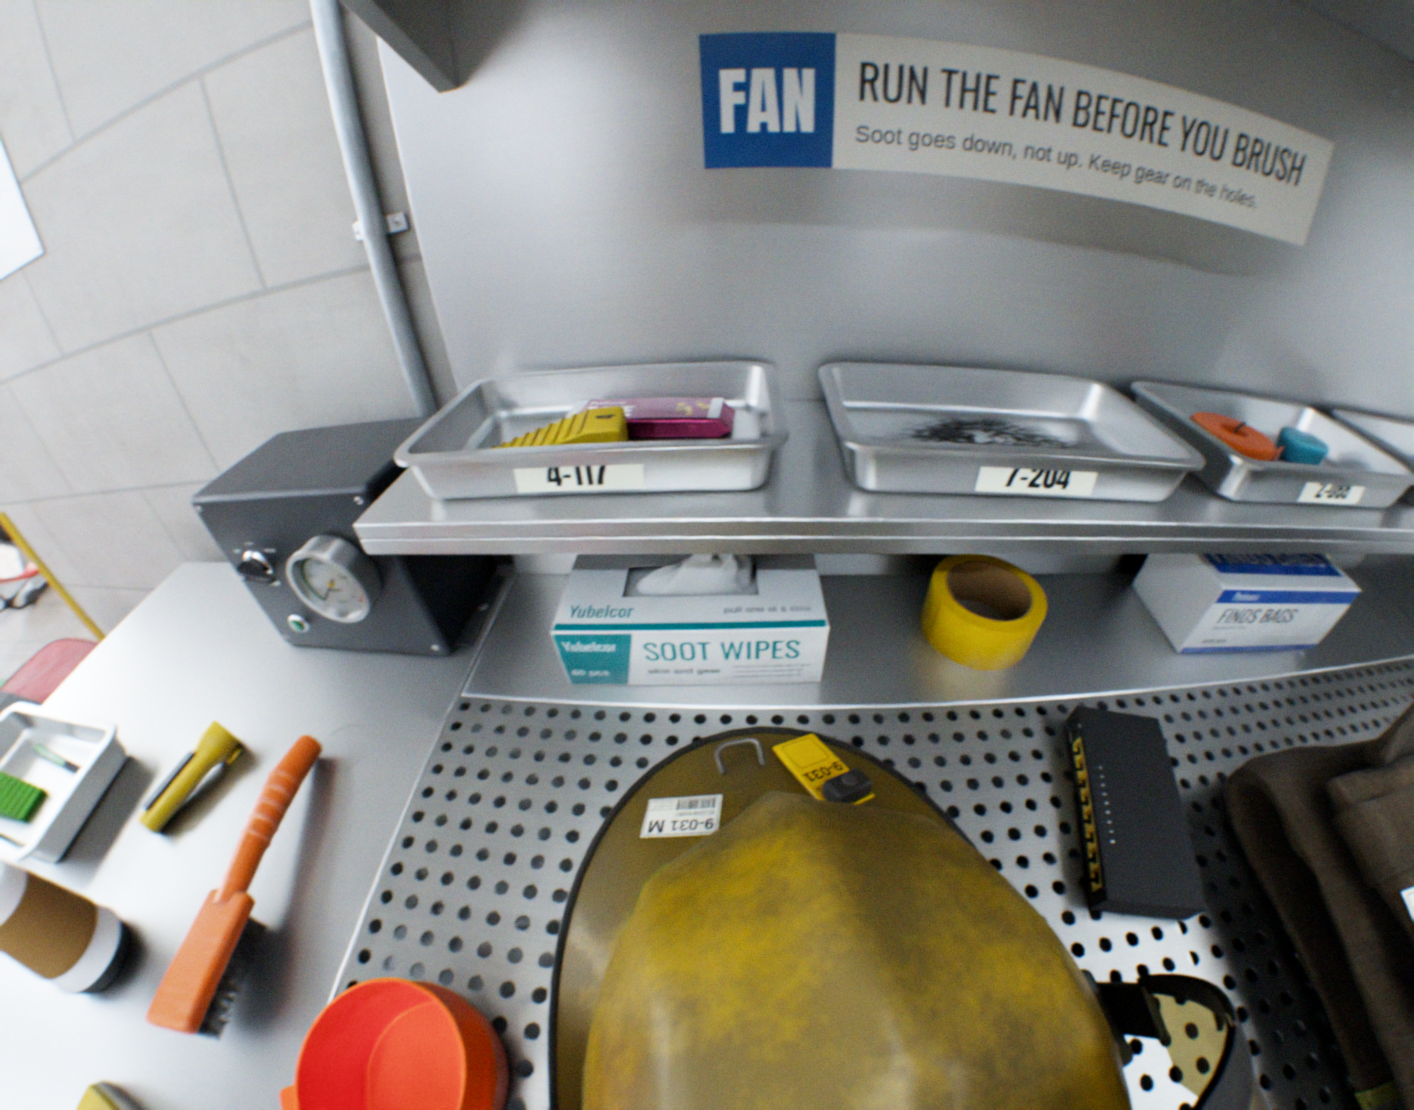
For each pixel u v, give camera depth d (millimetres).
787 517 271
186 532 580
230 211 335
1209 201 269
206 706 388
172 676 415
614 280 349
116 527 582
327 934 251
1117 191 279
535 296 356
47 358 405
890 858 162
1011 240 312
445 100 268
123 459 503
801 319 362
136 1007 189
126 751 332
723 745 350
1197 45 208
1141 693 374
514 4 233
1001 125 266
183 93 265
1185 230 286
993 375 353
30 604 1838
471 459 268
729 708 397
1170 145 252
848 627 459
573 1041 209
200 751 321
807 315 359
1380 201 232
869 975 116
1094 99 245
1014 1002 113
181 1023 163
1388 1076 116
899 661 424
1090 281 322
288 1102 141
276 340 415
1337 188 238
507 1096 194
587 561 444
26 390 430
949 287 338
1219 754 318
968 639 398
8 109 229
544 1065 208
